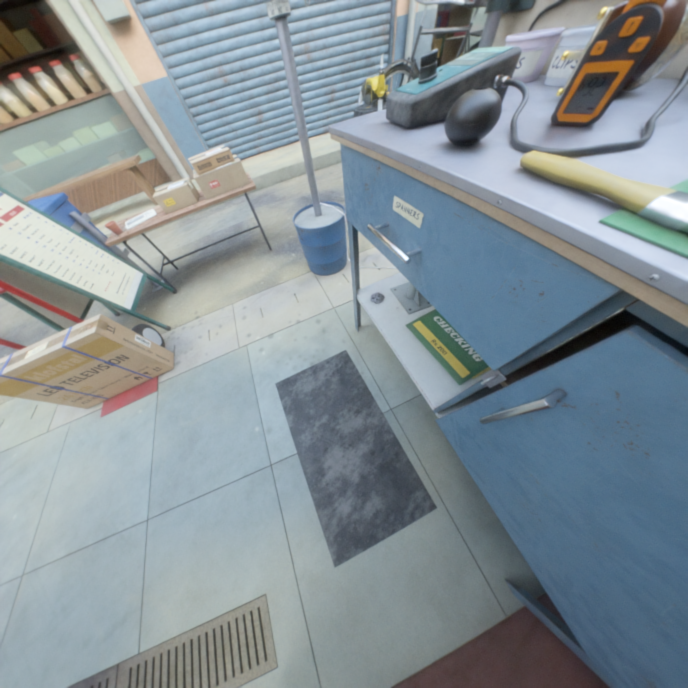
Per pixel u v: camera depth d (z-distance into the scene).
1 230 0.729
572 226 0.131
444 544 0.580
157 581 0.625
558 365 0.187
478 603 0.507
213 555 0.644
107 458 0.874
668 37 0.211
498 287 0.208
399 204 0.301
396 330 0.682
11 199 0.799
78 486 0.825
